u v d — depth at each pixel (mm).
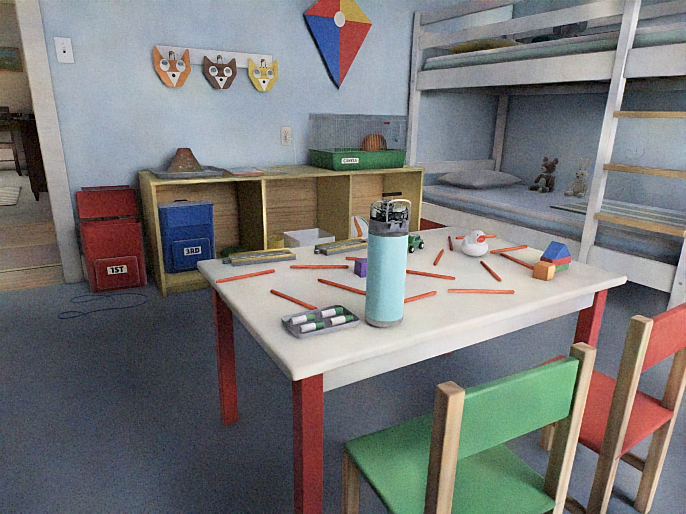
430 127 3516
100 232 2300
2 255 2940
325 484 1177
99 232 2298
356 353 800
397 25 3131
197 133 2651
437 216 3234
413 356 934
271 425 1396
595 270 1267
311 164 2965
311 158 2943
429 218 3311
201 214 2465
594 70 2149
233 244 2920
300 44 2820
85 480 1173
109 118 2404
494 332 1054
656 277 2039
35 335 1920
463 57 2893
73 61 2254
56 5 2167
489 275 1207
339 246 1400
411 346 868
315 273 1193
